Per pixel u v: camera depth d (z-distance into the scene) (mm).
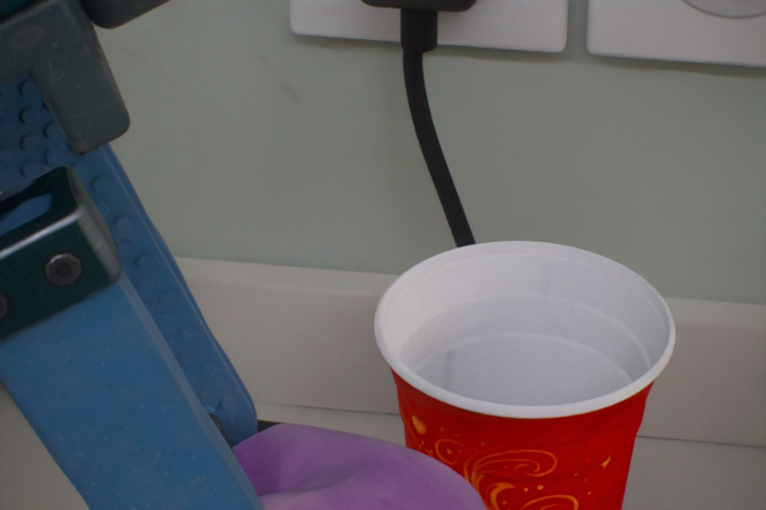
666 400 653
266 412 676
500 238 647
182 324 336
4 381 233
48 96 225
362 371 664
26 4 219
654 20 586
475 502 326
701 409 653
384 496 312
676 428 658
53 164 314
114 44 629
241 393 348
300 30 605
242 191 651
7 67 222
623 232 639
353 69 621
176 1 617
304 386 671
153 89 635
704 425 656
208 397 345
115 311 232
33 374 233
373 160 638
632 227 637
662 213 633
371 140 634
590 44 593
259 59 624
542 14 590
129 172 654
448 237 649
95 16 249
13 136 309
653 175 626
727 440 658
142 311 240
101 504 246
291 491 307
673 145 619
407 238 652
